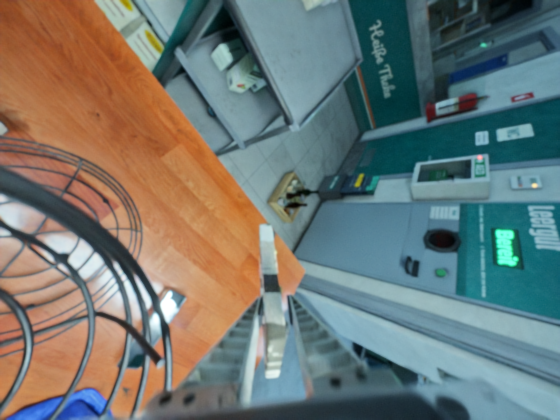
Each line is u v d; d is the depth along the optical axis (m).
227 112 0.893
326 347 0.091
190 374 0.076
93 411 0.370
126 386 0.409
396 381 0.062
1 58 0.300
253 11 0.589
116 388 0.122
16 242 0.310
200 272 0.520
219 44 0.865
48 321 0.334
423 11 2.019
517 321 0.933
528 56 3.456
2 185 0.077
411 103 2.619
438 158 1.961
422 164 1.772
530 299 0.949
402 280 1.295
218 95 0.862
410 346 1.311
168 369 0.095
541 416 1.032
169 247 0.467
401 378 2.925
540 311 0.907
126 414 0.409
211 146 1.204
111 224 0.392
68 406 0.345
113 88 0.394
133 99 0.417
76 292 0.357
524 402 1.024
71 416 0.327
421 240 1.425
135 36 0.888
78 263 0.359
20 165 0.313
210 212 0.540
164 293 0.449
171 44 0.711
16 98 0.310
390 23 2.195
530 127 1.684
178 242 0.481
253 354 0.100
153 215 0.443
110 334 0.391
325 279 1.609
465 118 2.186
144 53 0.915
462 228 1.344
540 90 1.940
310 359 0.079
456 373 1.230
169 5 0.731
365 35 2.372
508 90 2.181
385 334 1.401
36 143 0.266
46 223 0.332
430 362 1.335
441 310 1.101
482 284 1.078
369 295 1.339
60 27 0.343
